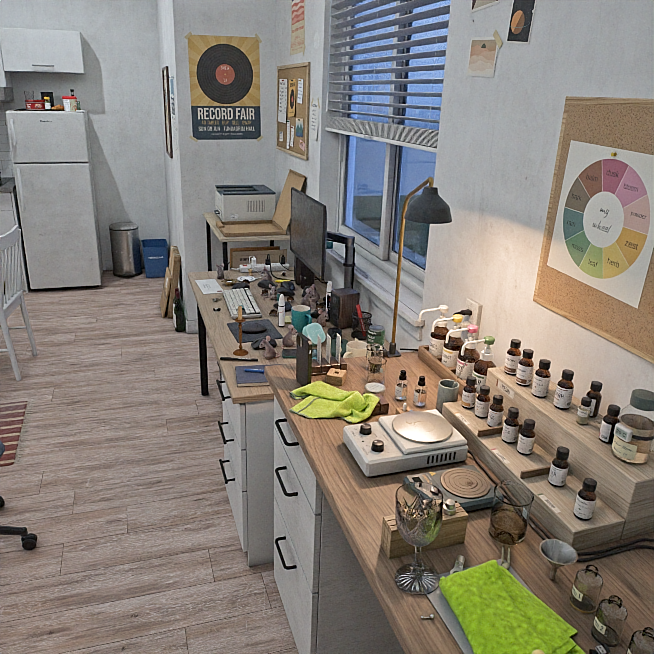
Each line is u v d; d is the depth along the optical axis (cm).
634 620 95.7
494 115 165.3
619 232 124.2
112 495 261.7
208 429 316.3
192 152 396.5
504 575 100.4
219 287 304.4
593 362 136.5
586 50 130.2
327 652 167.9
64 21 500.9
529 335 158.5
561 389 132.5
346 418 153.2
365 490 126.0
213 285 307.2
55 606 203.7
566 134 136.9
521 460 129.6
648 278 118.1
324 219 248.1
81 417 322.7
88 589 211.5
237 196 372.5
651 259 117.0
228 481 225.9
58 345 411.2
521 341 162.1
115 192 562.8
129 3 511.0
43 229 495.7
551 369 151.0
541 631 90.0
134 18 516.3
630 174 120.1
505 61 158.3
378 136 251.4
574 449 124.3
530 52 148.3
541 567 106.5
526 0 147.3
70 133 476.5
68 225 500.7
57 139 475.1
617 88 122.9
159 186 573.3
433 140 203.9
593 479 110.3
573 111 134.1
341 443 142.8
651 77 114.6
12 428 308.5
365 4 250.9
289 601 187.5
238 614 204.1
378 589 101.3
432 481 125.2
